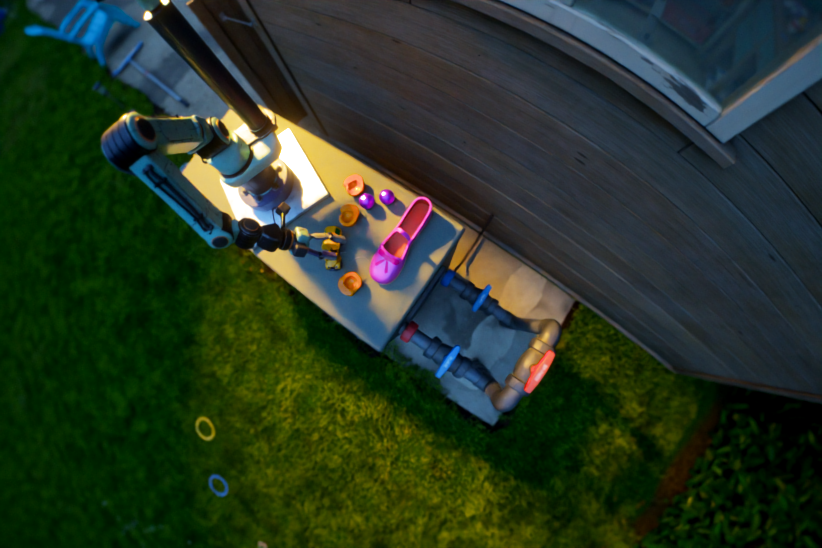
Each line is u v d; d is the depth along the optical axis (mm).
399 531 1351
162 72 1936
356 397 1450
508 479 1366
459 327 1487
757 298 520
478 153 917
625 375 1404
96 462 1457
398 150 1283
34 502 1408
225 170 642
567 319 1463
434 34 558
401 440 1433
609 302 1255
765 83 210
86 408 1506
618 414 1354
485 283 1511
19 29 2879
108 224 1747
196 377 1527
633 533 1240
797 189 279
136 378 1558
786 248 365
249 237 513
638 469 1289
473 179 1100
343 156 875
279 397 1497
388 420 1420
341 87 1034
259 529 1359
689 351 1059
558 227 1003
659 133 427
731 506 903
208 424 1492
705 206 471
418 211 819
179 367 1552
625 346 1410
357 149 1594
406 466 1410
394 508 1363
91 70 2115
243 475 1437
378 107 1021
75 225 1786
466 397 1435
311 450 1417
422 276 810
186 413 1481
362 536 1332
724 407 1310
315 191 846
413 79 754
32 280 1755
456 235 820
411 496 1336
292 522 1363
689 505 1120
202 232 453
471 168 1035
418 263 815
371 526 1363
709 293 668
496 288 1504
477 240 1510
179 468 1456
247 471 1441
